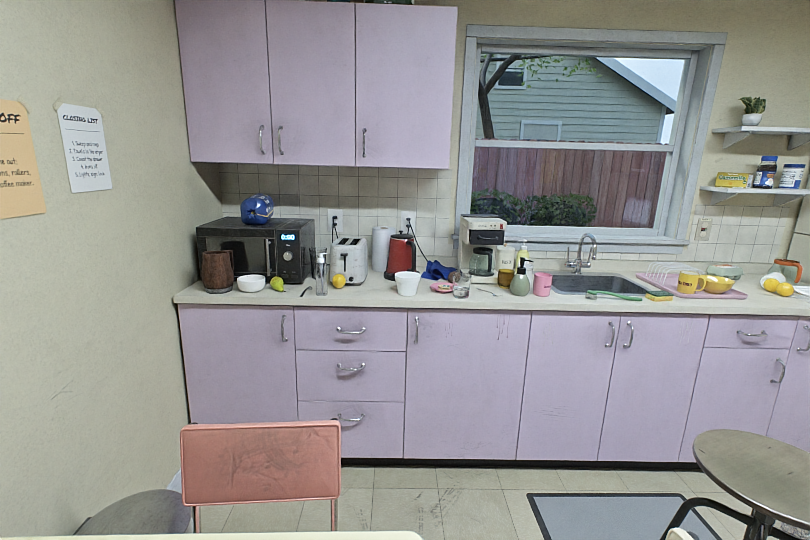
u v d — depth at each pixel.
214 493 1.098
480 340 1.887
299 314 1.839
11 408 1.061
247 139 1.917
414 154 1.948
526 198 6.273
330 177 2.277
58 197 1.191
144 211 1.597
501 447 2.031
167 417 1.795
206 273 1.790
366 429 1.992
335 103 1.885
